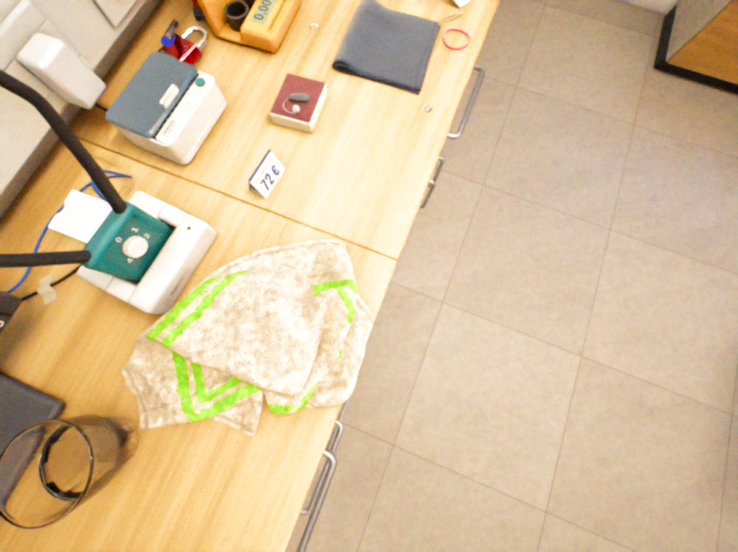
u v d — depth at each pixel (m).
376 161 0.429
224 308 0.336
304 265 0.385
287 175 0.424
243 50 0.474
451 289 1.300
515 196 1.402
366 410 1.187
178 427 0.349
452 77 0.463
